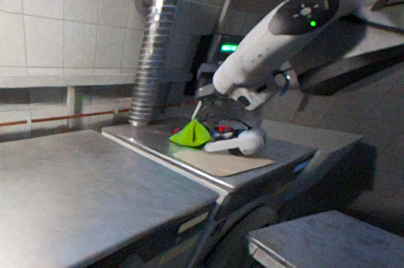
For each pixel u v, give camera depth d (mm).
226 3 1035
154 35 780
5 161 606
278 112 1723
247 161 641
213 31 1103
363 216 1493
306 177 1119
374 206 1449
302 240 540
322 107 1531
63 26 723
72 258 315
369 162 1425
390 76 1313
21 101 766
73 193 469
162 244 441
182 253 558
